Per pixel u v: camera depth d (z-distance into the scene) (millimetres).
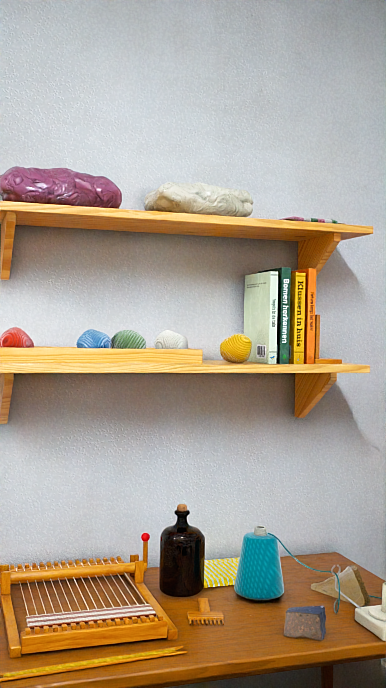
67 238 1941
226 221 1816
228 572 1947
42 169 1736
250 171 2091
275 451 2139
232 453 2098
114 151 1972
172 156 2021
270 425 2132
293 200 2134
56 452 1948
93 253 1963
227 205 1849
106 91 1961
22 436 1920
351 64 2178
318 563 2088
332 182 2170
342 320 2192
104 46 1956
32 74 1902
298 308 1925
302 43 2128
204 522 2079
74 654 1481
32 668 1404
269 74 2100
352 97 2182
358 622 1668
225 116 2064
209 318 2066
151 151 2003
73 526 1967
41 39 1907
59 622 1520
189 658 1473
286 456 2150
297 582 1928
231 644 1542
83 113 1945
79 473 1968
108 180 1772
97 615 1561
